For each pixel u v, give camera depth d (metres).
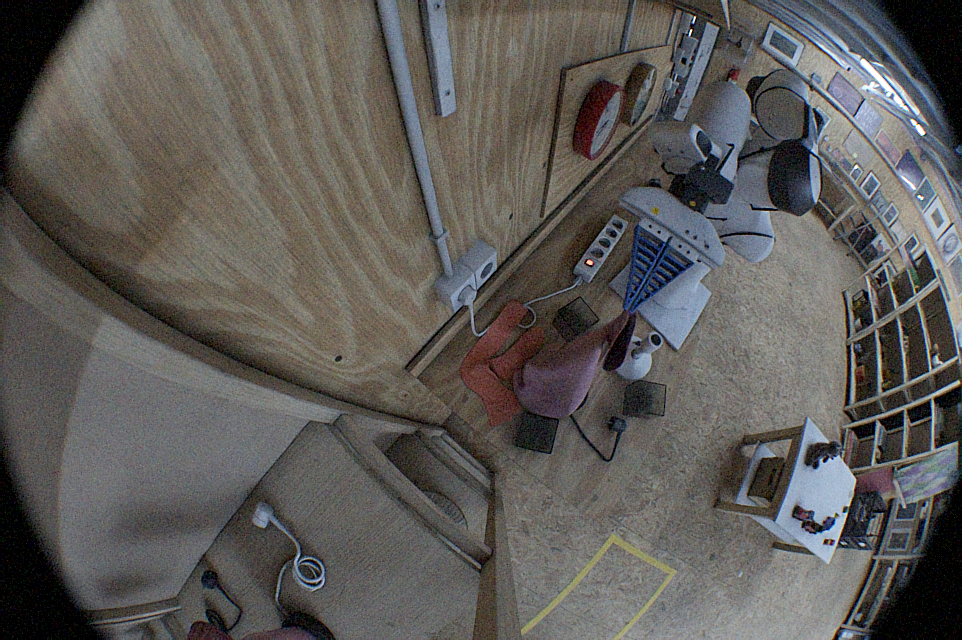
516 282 0.793
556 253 0.833
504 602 0.194
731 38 1.711
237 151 0.143
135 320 0.100
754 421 1.286
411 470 0.810
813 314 1.576
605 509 0.524
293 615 0.217
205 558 0.241
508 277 0.797
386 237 0.354
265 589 0.242
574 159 0.677
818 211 2.308
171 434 0.164
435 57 0.212
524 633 0.875
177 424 0.171
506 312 0.741
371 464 0.383
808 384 1.310
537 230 0.797
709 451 1.258
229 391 0.203
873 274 1.648
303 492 0.341
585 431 0.612
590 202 0.928
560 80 0.413
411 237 0.396
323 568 0.278
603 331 0.373
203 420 0.204
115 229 0.077
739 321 1.613
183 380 0.149
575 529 1.163
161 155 0.089
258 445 0.308
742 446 1.230
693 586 0.863
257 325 0.252
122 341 0.087
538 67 0.347
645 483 1.235
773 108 0.219
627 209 0.295
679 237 0.276
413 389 0.777
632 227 0.876
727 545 0.945
